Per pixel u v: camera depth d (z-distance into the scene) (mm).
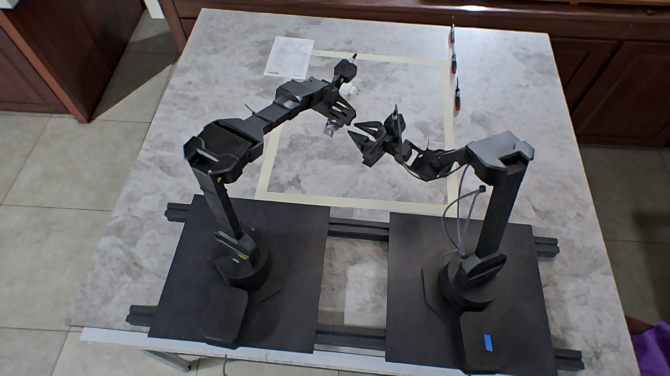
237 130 712
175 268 1022
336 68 989
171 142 1287
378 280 1062
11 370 1738
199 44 1532
